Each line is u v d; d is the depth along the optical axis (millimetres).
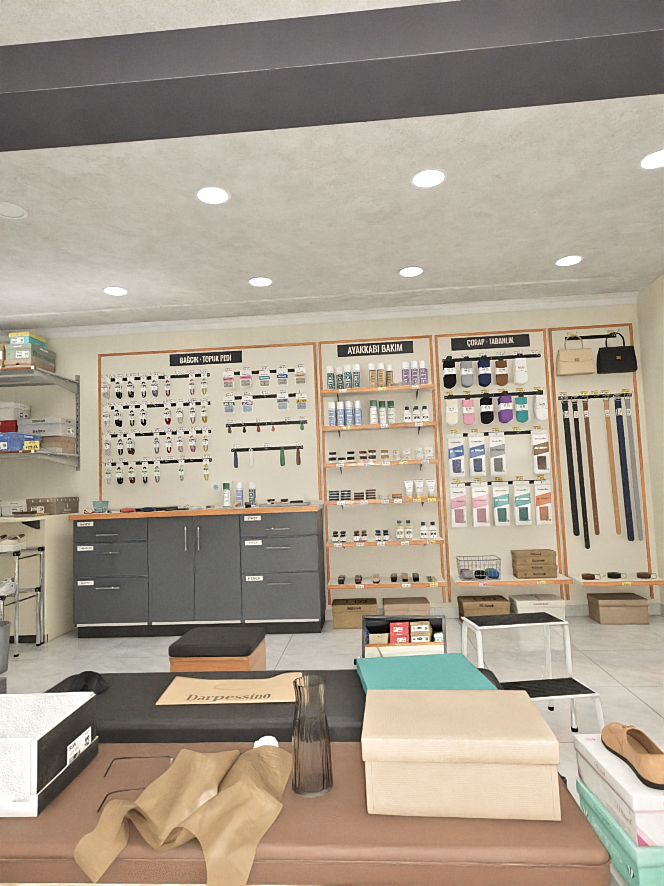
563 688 2206
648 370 4207
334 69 1674
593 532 4238
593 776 1442
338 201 2747
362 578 4315
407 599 4208
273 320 4546
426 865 922
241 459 4486
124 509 4115
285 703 1553
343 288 3964
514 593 4253
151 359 4601
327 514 4397
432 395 4394
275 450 4470
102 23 1666
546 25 1607
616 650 3363
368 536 4367
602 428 4285
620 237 3300
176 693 1634
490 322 4425
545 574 4030
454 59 1654
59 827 1025
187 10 1631
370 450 4215
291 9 1640
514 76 1734
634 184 2705
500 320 4420
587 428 4258
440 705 1161
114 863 962
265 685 1682
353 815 1020
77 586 4101
